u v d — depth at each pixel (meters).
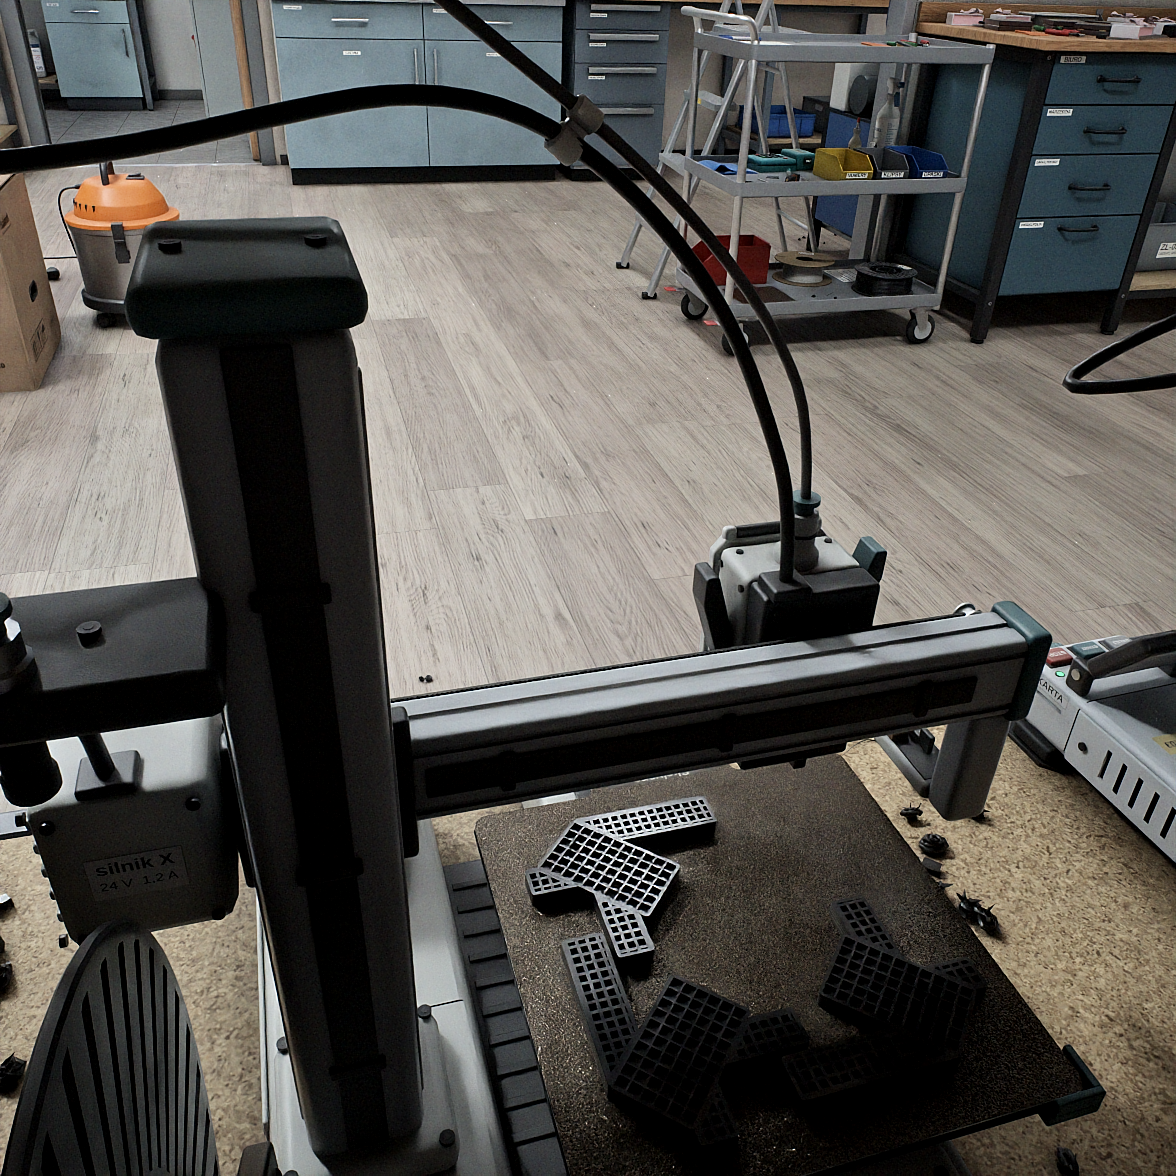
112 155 0.243
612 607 1.975
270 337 0.209
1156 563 2.193
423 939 0.448
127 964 0.239
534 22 5.065
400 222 4.603
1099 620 1.994
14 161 0.233
